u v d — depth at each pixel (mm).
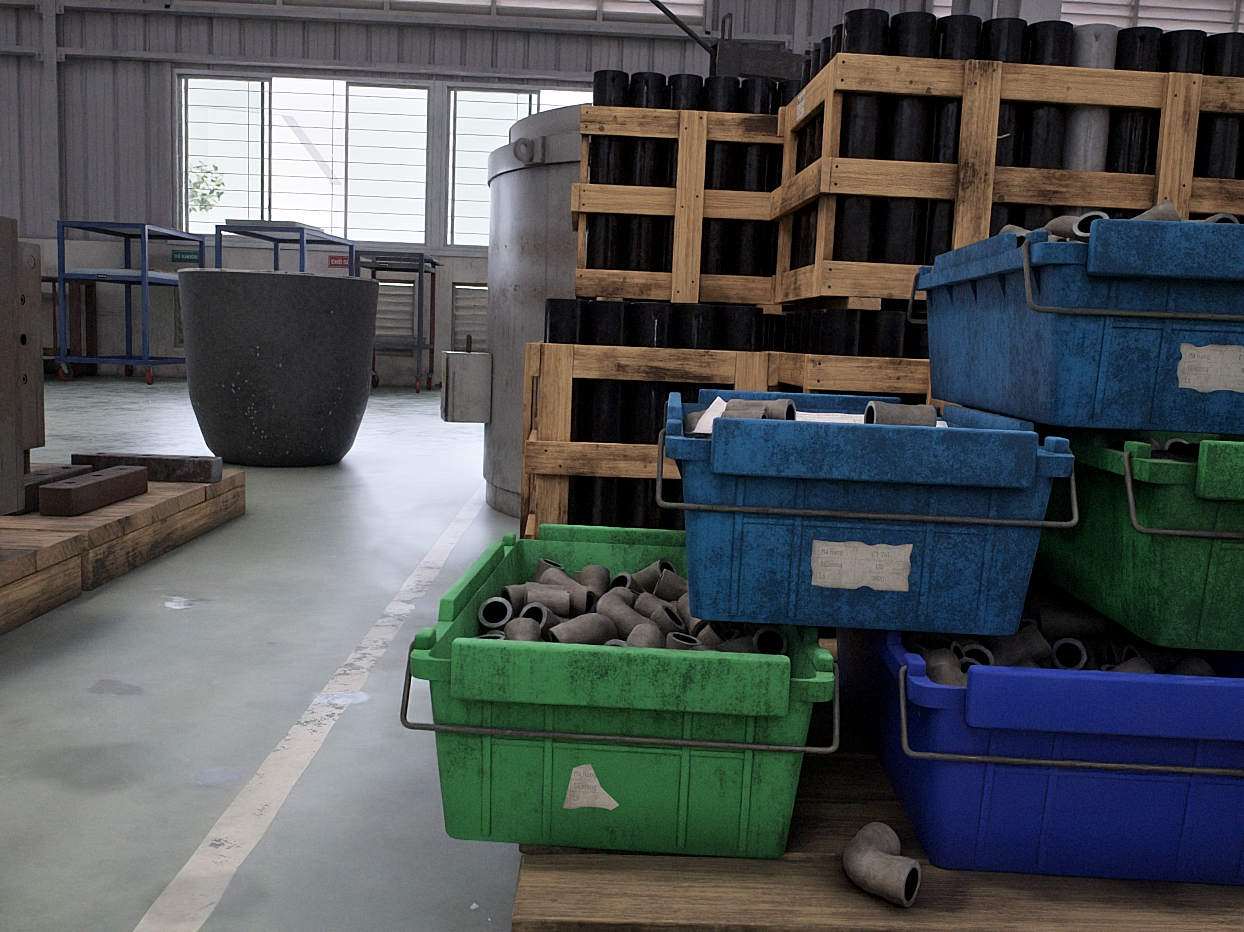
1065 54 1932
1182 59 1944
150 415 6908
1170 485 978
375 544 3060
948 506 1004
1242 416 1052
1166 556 993
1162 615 1006
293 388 4497
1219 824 954
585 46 11404
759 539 1021
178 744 1551
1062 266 1035
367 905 1139
